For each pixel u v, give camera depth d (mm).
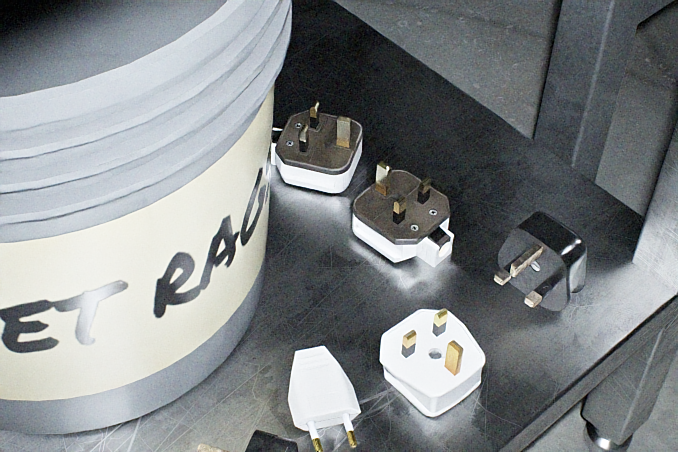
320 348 605
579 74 783
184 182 477
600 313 644
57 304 493
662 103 1065
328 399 585
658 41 1127
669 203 621
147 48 663
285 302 644
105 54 673
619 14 741
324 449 581
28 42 662
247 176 527
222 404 597
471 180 712
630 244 679
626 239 682
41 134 413
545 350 626
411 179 679
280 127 740
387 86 770
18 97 399
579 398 634
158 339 545
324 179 695
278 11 492
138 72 411
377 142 733
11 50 662
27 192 435
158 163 452
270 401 599
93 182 443
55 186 437
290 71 778
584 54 769
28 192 435
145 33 655
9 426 576
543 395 606
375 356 620
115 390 560
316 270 660
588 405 782
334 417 584
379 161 722
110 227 467
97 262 479
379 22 1137
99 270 484
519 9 1156
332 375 595
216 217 515
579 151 829
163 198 473
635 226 689
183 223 495
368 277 658
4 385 541
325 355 603
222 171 497
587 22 752
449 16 1146
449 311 642
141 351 544
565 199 703
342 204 696
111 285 495
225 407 596
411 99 762
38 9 648
